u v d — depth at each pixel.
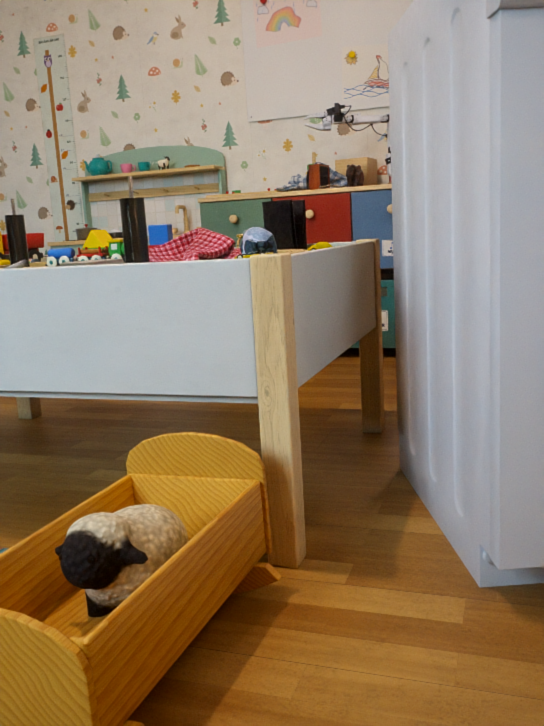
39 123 3.521
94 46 3.347
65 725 0.634
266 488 1.015
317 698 0.786
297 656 0.866
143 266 1.079
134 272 1.086
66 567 0.783
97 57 3.353
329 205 2.681
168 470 1.059
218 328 1.059
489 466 0.927
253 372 1.054
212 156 3.232
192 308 1.066
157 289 1.079
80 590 0.934
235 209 2.804
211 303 1.055
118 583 0.817
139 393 1.125
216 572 0.867
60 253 1.323
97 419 2.065
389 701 0.775
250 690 0.806
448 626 0.911
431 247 1.153
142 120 3.341
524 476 0.891
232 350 1.058
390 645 0.877
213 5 3.129
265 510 1.013
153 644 0.727
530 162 0.821
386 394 2.168
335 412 1.992
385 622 0.928
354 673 0.826
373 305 1.683
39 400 2.138
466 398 1.006
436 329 1.143
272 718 0.758
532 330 0.858
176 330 1.082
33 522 1.329
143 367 1.113
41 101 3.493
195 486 1.037
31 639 0.629
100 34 3.326
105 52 3.335
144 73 3.293
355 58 2.967
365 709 0.764
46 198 3.590
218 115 3.217
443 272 1.082
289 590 1.025
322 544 1.167
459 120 0.968
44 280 1.142
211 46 3.167
